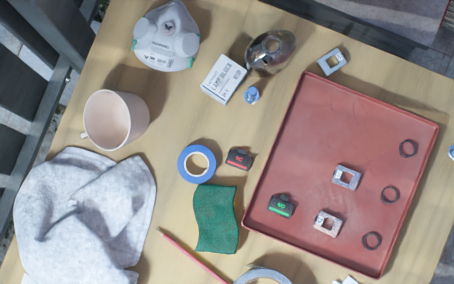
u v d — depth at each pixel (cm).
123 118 207.9
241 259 207.3
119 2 209.8
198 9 209.8
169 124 208.6
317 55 209.4
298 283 207.1
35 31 233.8
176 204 207.8
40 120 266.2
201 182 206.2
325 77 209.2
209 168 206.3
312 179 207.7
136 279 205.1
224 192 205.3
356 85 209.1
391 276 207.2
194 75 209.1
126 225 207.1
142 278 207.0
